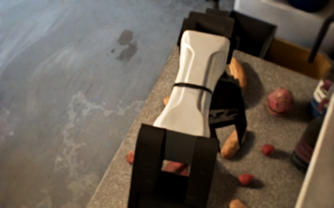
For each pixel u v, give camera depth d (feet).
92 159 6.391
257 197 3.083
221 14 2.438
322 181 1.327
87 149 6.464
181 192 1.726
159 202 1.722
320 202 1.297
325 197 1.304
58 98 6.866
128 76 7.034
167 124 1.701
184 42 2.041
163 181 1.752
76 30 7.471
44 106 6.804
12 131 6.613
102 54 7.236
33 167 6.344
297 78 3.527
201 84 1.852
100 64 7.146
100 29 7.473
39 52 7.273
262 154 3.231
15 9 7.707
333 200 1.299
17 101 6.851
